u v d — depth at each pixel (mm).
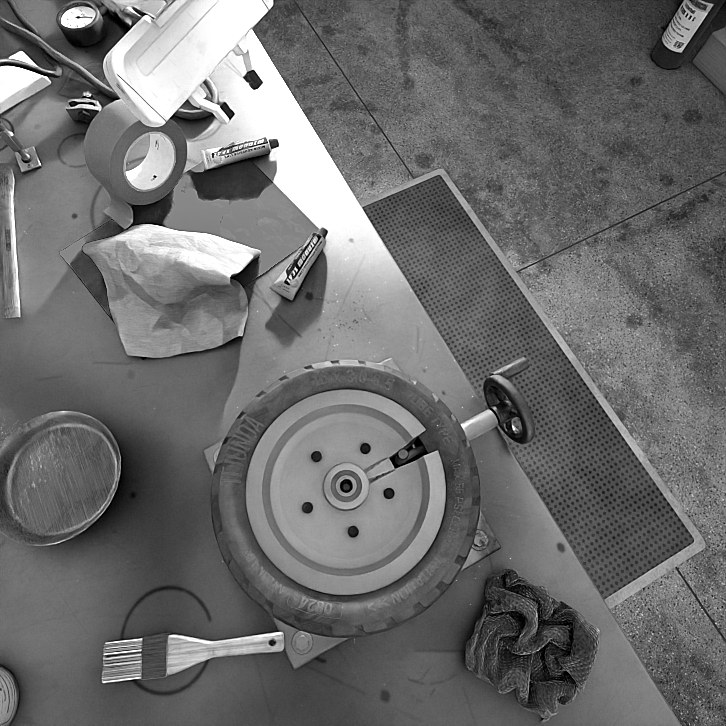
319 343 650
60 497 566
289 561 427
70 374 630
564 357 1604
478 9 2150
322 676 524
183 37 512
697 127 1950
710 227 1795
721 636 1351
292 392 467
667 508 1451
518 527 578
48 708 510
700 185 1857
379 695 519
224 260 616
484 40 2088
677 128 1947
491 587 544
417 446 490
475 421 568
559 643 509
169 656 518
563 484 1469
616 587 1378
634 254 1751
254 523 436
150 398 621
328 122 1926
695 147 1917
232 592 549
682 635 1351
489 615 540
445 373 639
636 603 1376
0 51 812
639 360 1617
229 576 555
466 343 1614
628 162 1887
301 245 698
